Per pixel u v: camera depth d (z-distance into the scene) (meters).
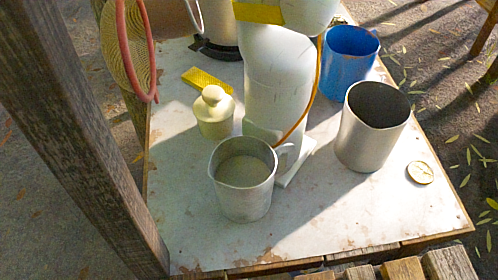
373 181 0.552
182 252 0.481
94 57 2.068
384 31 2.233
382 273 0.443
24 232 1.343
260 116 0.469
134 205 0.324
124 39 0.250
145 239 0.354
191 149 0.595
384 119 0.572
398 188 0.543
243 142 0.492
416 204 0.524
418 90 1.867
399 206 0.522
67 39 0.201
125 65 0.258
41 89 0.188
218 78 0.709
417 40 2.177
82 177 0.257
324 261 0.485
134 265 0.404
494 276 1.213
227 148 0.491
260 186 0.435
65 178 0.255
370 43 0.630
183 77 0.695
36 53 0.170
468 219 0.506
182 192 0.542
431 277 0.437
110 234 0.335
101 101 1.822
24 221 1.375
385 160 0.550
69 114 0.206
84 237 1.336
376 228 0.500
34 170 1.540
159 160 0.581
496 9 1.827
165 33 0.423
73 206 1.424
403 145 0.598
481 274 1.220
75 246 1.311
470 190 1.458
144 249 0.371
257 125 0.487
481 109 1.779
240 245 0.487
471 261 1.254
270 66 0.402
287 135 0.477
